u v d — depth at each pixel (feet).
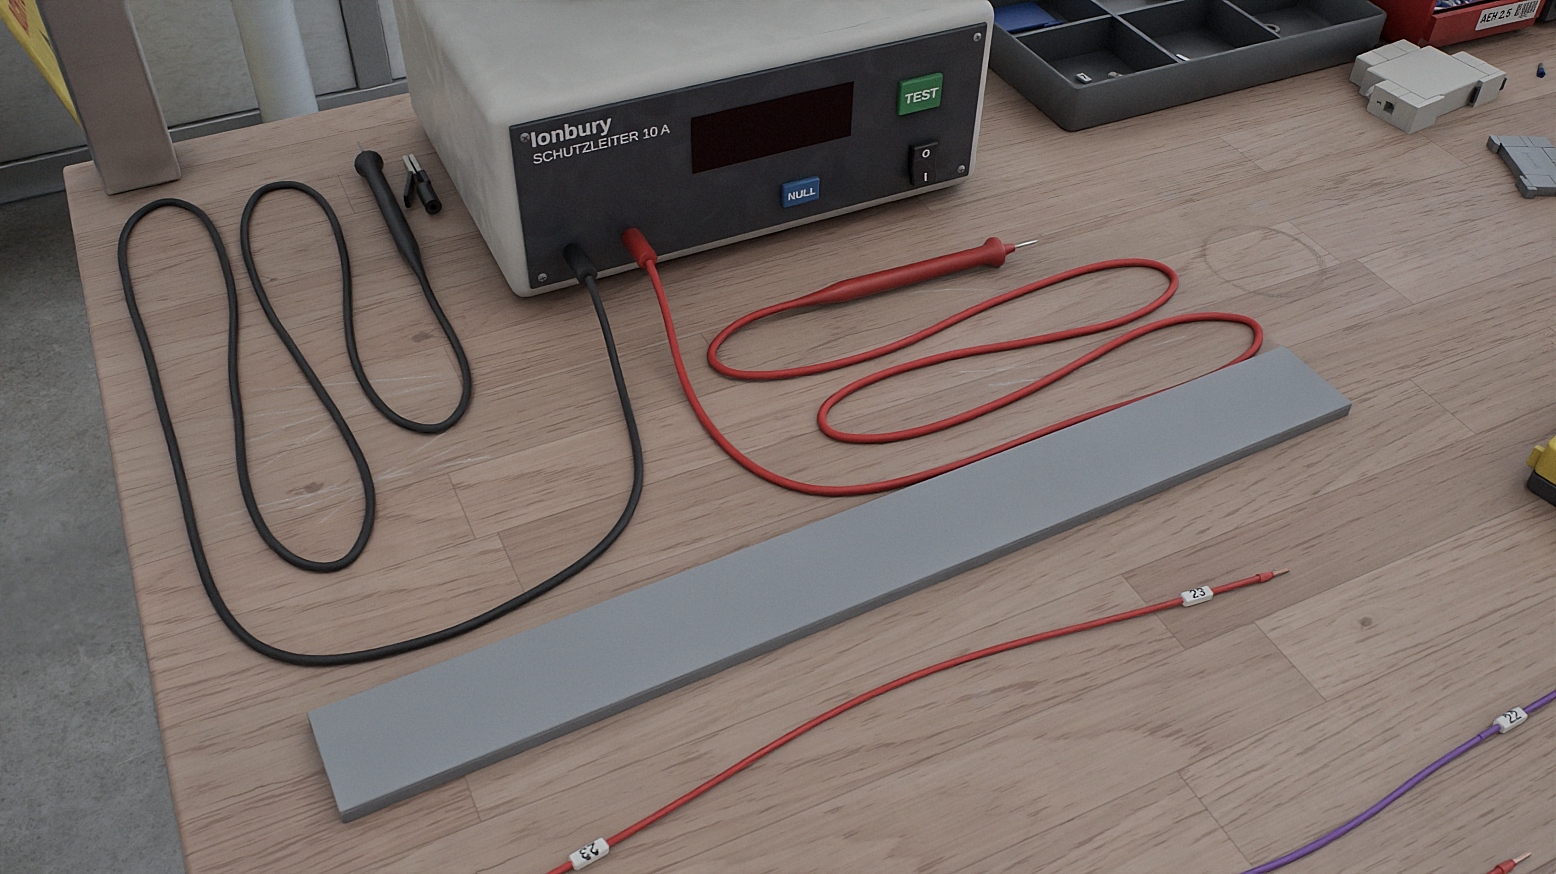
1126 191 2.457
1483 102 2.714
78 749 4.916
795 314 2.181
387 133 2.560
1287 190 2.470
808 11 2.164
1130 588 1.776
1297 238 2.360
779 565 1.762
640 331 2.143
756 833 1.509
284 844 1.488
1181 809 1.538
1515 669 1.688
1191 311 2.204
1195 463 1.912
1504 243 2.362
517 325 2.149
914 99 2.221
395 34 7.902
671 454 1.944
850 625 1.724
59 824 4.694
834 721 1.618
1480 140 2.613
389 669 1.662
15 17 6.054
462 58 2.043
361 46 7.823
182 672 1.652
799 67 2.095
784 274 2.258
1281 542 1.839
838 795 1.545
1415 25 2.800
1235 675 1.676
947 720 1.622
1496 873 1.473
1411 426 2.013
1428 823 1.529
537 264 2.114
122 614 5.373
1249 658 1.695
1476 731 1.620
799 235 2.339
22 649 5.238
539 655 1.651
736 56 2.059
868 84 2.174
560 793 1.541
